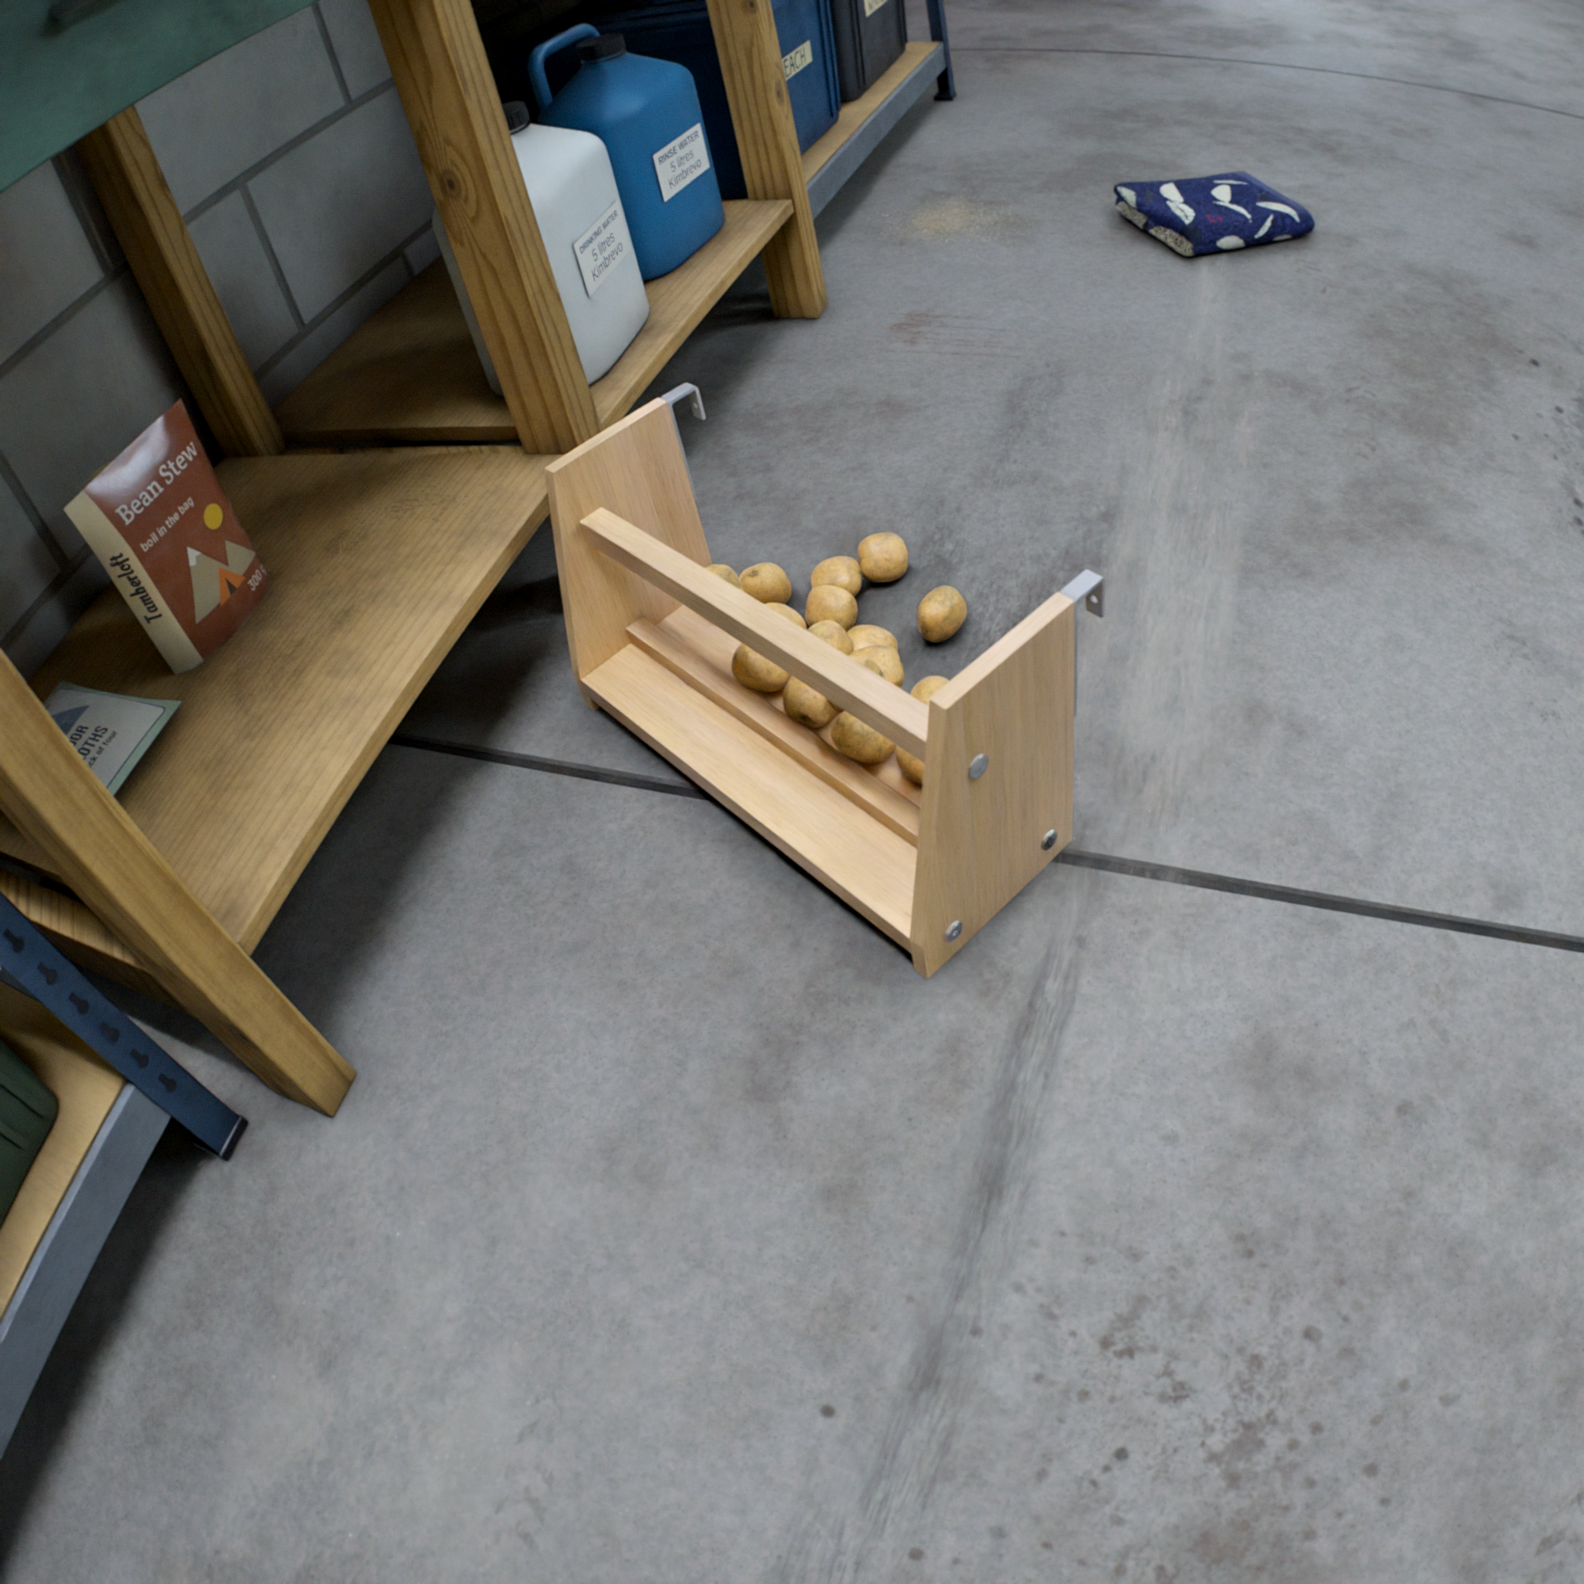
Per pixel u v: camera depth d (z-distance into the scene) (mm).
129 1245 802
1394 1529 537
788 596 1120
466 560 970
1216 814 897
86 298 991
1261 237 1481
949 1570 585
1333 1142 710
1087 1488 602
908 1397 661
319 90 1203
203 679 942
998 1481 616
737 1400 677
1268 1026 774
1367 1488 559
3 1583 609
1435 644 968
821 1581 592
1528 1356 581
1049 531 1147
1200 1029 784
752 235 1314
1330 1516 554
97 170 918
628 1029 868
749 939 901
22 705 544
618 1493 645
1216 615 1035
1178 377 1297
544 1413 686
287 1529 643
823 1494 629
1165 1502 586
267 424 1195
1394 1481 557
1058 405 1291
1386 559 1047
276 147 1171
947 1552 592
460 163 826
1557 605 972
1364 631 992
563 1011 887
